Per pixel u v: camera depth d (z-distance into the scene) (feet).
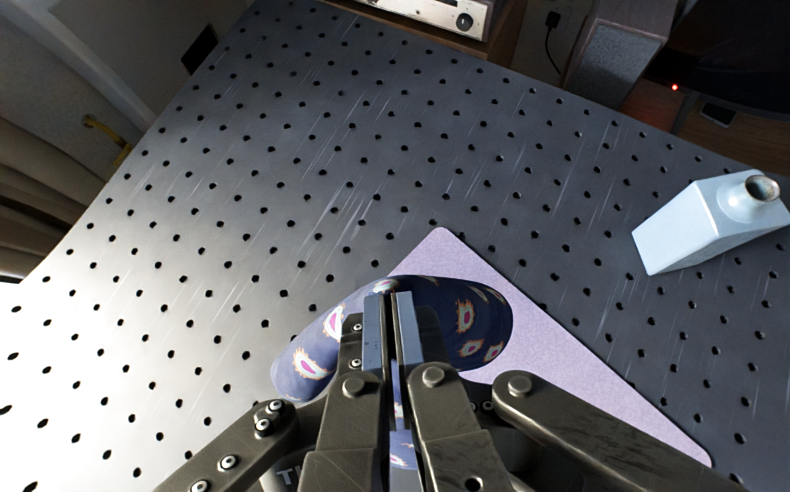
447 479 0.219
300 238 2.117
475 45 2.874
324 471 0.228
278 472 0.281
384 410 0.313
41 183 3.189
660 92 3.276
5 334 1.989
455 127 2.311
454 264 2.046
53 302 2.034
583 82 2.996
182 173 2.254
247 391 1.882
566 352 1.900
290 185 2.215
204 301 2.021
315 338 0.584
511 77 2.413
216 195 2.205
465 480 0.218
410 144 2.283
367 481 0.221
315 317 1.985
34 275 2.082
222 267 2.075
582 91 3.077
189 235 2.135
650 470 0.229
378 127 2.322
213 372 1.912
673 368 1.910
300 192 2.201
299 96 2.400
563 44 4.151
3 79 3.375
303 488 0.219
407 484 1.747
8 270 3.186
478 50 2.859
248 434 0.276
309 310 1.996
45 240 3.291
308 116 2.354
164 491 0.239
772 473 1.739
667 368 1.873
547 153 2.246
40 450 1.823
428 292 0.539
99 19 3.184
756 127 3.153
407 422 0.359
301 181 2.222
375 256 2.077
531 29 4.160
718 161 2.214
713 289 1.986
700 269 2.020
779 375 1.855
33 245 3.208
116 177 2.258
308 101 2.387
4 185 2.943
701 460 1.739
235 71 2.472
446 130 2.306
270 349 1.941
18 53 3.390
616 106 3.081
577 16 3.802
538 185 2.186
